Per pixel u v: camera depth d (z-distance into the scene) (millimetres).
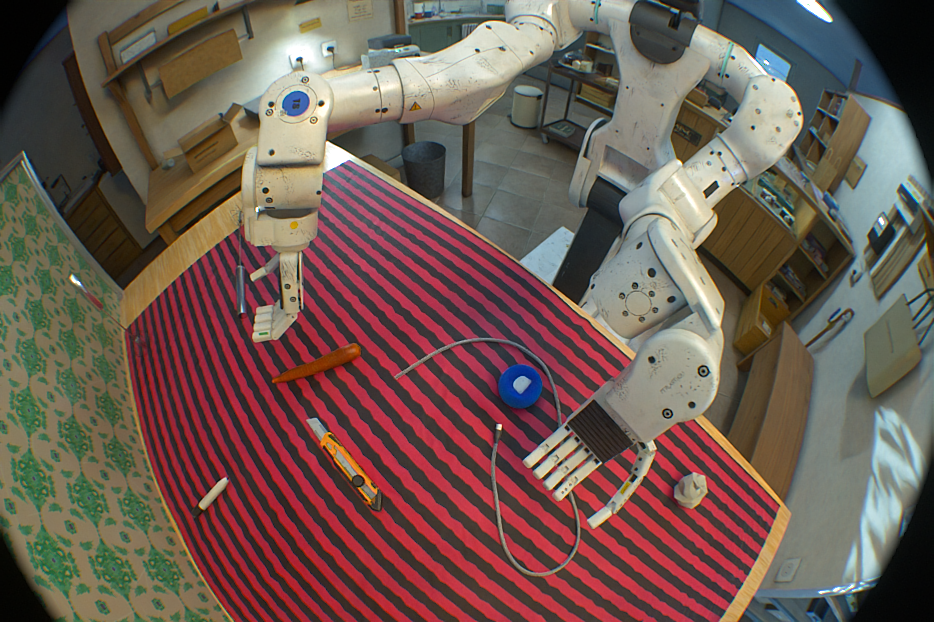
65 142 837
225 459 443
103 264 1562
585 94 2885
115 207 1424
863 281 574
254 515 399
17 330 141
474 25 2646
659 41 300
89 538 137
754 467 689
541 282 631
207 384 515
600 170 641
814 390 781
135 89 600
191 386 510
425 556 386
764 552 297
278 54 1040
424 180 1831
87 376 341
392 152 2064
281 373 533
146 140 813
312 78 249
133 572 177
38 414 151
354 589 351
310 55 1163
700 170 362
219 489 402
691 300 208
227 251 698
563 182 2104
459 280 634
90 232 1310
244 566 346
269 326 429
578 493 429
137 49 398
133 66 485
